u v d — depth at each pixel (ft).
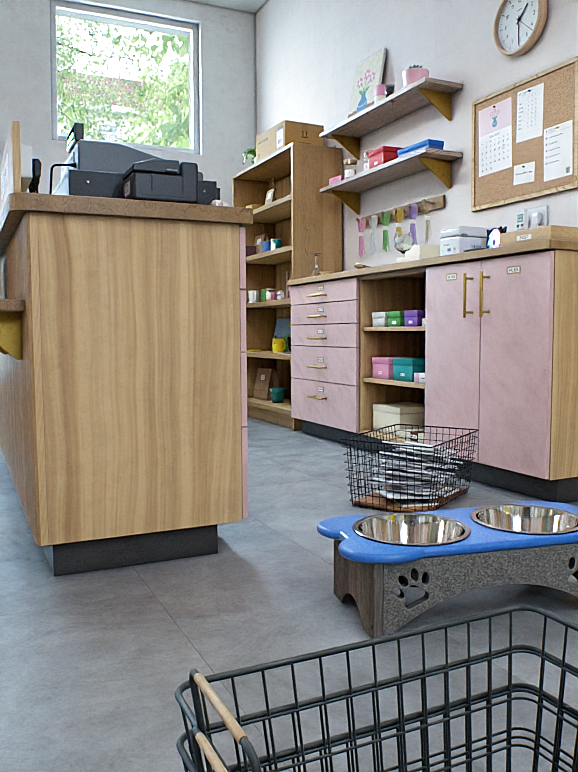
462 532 4.875
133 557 5.875
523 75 9.480
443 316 9.247
